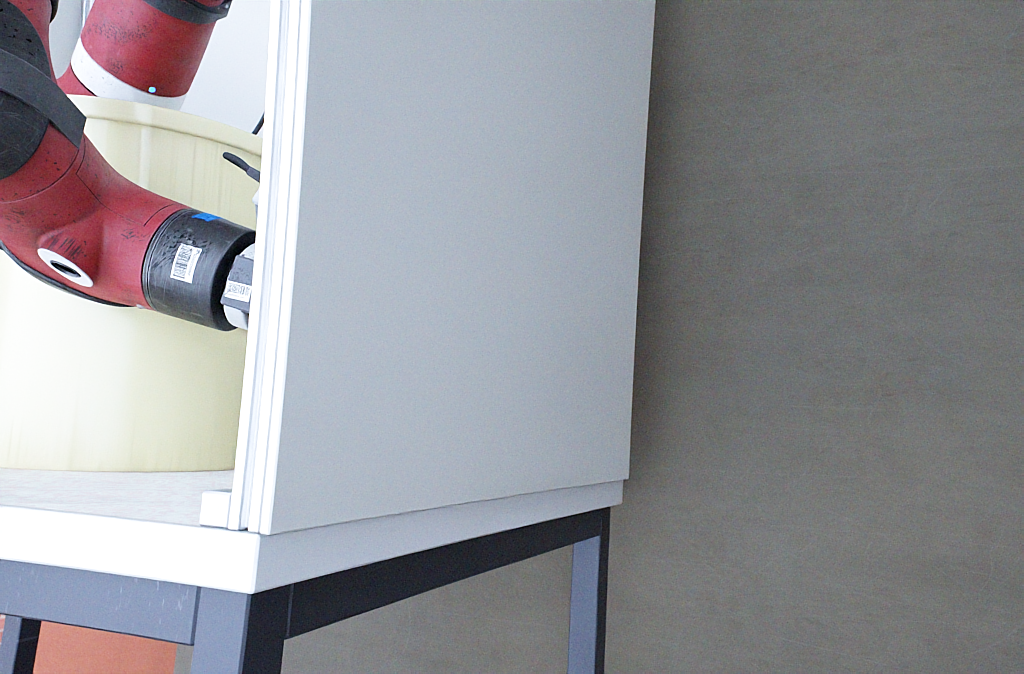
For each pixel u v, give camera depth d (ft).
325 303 1.498
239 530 1.415
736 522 3.730
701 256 3.900
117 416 2.362
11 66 1.762
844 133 3.726
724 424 3.787
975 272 3.492
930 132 3.605
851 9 3.772
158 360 2.408
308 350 1.459
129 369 2.378
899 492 3.511
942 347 3.506
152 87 3.026
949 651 3.405
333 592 1.631
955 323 3.498
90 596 1.569
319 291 1.483
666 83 4.047
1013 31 3.540
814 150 3.764
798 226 3.755
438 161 1.844
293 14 1.469
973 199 3.522
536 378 2.356
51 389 2.351
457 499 1.954
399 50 1.701
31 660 4.236
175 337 2.432
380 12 1.641
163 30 2.897
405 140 1.724
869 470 3.558
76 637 5.047
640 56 3.158
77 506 1.650
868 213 3.657
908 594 3.469
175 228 2.035
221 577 1.414
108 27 2.912
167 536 1.470
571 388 2.604
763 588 3.666
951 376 3.484
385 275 1.666
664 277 3.955
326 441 1.510
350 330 1.566
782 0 3.885
